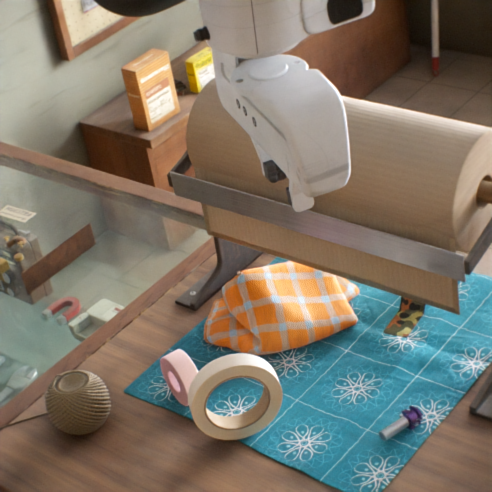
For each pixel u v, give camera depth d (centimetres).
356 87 406.0
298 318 155.9
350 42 396.5
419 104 401.2
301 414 146.0
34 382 160.6
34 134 334.8
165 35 366.2
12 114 326.6
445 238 133.0
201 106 151.9
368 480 134.7
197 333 163.2
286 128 86.1
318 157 87.2
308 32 88.8
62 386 148.5
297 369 153.3
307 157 86.9
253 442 143.3
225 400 150.5
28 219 189.4
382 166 134.8
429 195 131.2
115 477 142.5
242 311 156.6
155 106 331.3
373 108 140.4
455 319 156.0
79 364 162.4
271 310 155.4
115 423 150.8
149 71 325.8
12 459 148.3
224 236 159.5
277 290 157.2
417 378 147.8
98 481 142.4
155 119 332.6
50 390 147.8
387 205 135.6
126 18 345.9
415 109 398.8
